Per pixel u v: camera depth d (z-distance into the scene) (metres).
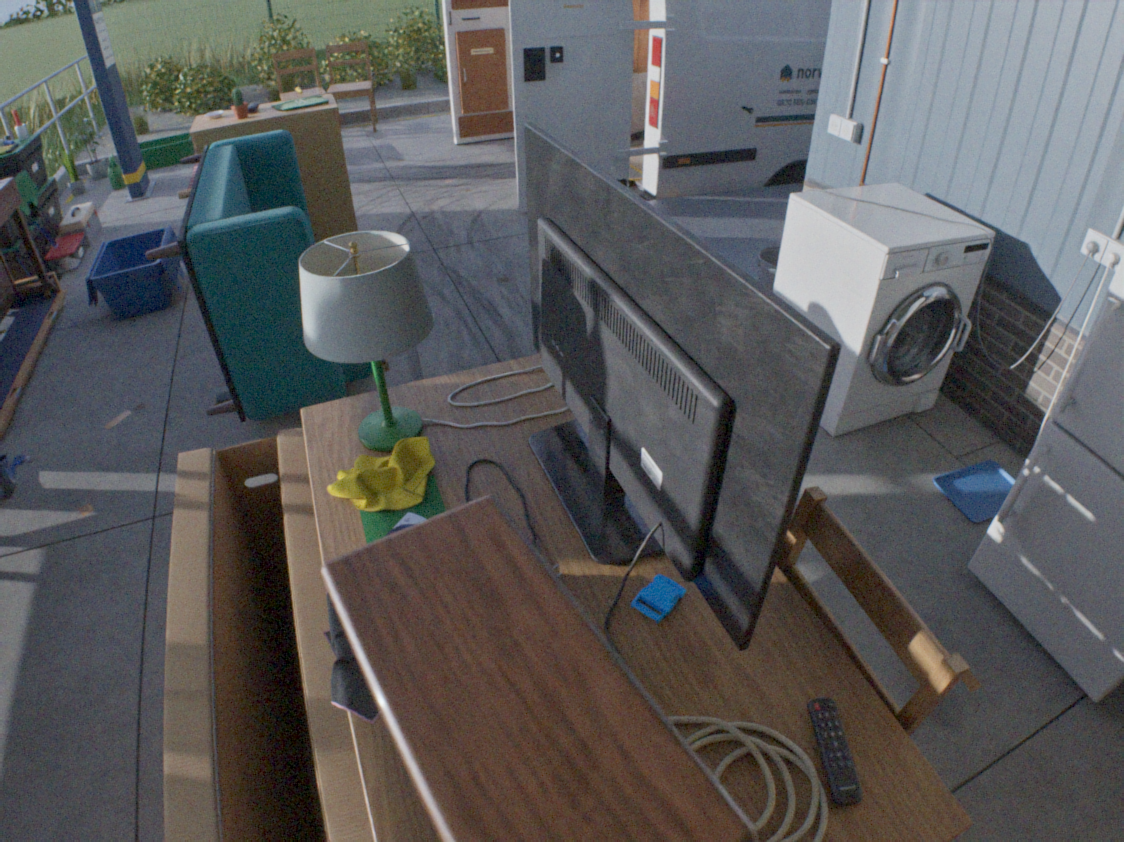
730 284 0.802
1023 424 2.514
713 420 0.876
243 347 2.466
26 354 3.166
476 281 3.774
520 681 0.380
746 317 0.787
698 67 4.352
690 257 0.874
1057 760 1.564
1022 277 2.355
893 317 2.316
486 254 4.060
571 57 4.003
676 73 4.325
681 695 1.021
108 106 4.740
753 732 0.967
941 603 2.012
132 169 5.107
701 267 0.855
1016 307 2.418
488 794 0.328
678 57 4.262
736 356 0.830
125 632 1.951
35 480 2.504
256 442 1.655
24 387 3.041
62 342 3.386
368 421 1.541
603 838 0.309
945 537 2.230
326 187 3.643
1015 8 2.007
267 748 1.322
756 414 0.819
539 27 3.816
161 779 1.590
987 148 2.331
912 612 1.007
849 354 2.437
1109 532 1.534
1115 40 1.709
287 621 1.978
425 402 1.628
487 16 5.367
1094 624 1.617
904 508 2.348
